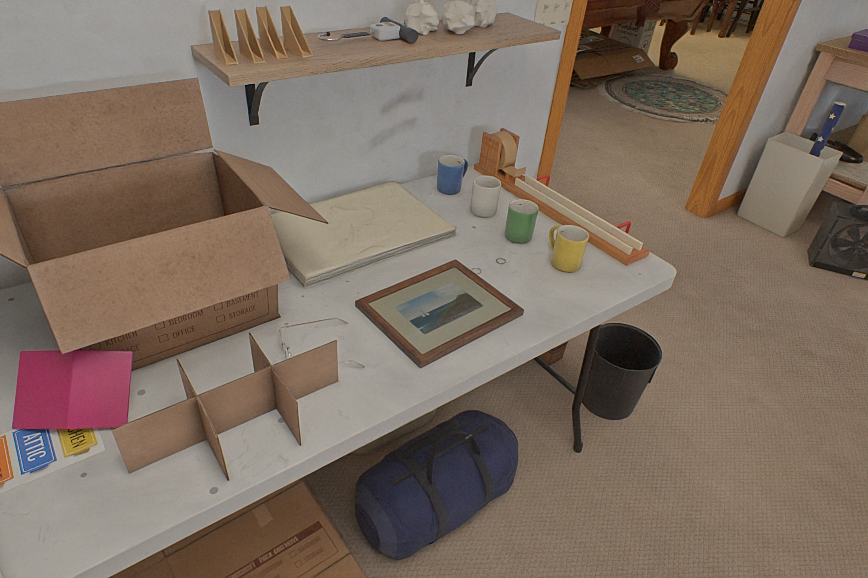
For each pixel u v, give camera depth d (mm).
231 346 1199
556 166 3715
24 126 1080
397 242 1496
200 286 1052
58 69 1154
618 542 1714
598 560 1666
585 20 4473
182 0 1216
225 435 1025
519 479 1860
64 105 1102
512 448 1686
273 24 1242
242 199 1233
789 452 2022
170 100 1204
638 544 1713
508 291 1411
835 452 2036
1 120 1057
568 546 1693
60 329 941
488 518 1746
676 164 3861
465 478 1603
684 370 2309
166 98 1199
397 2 1502
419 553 1646
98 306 968
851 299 2771
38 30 1104
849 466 1993
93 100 1126
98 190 1199
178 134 1240
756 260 2988
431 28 1463
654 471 1920
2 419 1021
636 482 1882
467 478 1607
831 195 3643
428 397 1126
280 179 1340
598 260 1545
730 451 2007
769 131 3215
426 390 1140
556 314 1353
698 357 2375
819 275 2916
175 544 1557
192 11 1237
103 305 972
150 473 956
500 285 1428
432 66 1671
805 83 3158
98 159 1172
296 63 1220
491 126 1937
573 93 4851
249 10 1302
